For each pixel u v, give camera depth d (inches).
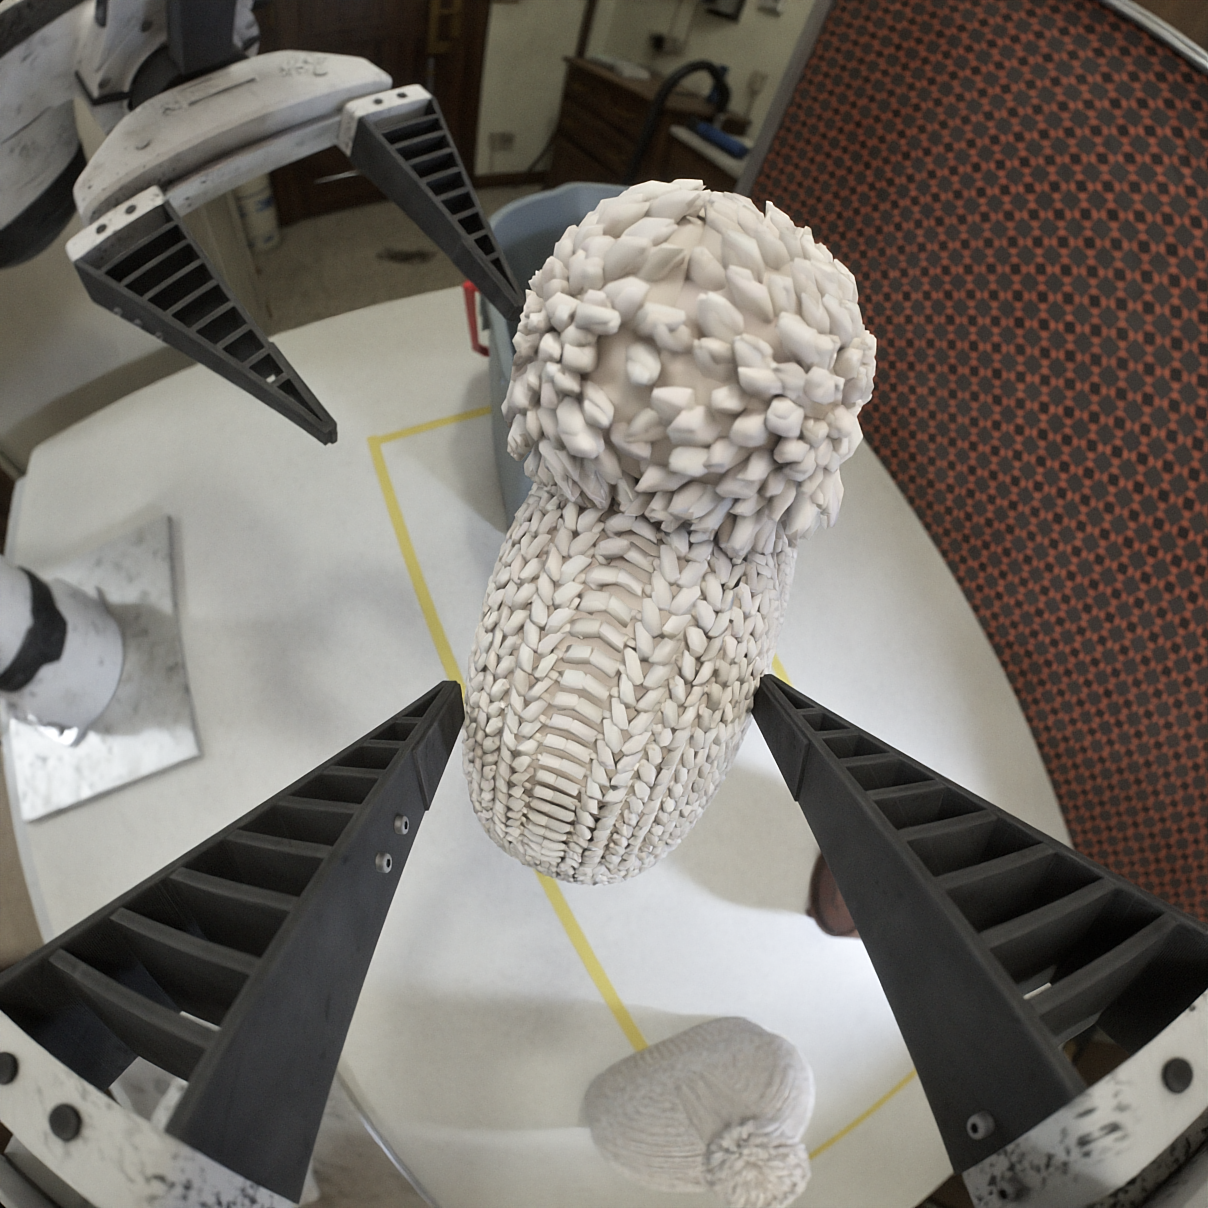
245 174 5.03
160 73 2.86
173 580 17.55
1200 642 13.06
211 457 20.35
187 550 18.44
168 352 25.41
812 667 22.43
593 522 3.81
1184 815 14.03
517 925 16.06
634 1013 15.38
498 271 6.72
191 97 3.37
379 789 3.08
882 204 20.54
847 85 17.33
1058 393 17.04
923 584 26.01
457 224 6.13
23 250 4.34
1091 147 9.13
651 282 2.57
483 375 25.25
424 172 6.08
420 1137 11.57
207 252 27.25
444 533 21.35
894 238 21.13
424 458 22.59
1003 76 10.20
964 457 23.51
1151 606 15.45
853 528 26.31
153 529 17.84
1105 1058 26.91
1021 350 17.90
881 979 2.23
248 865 2.42
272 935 2.01
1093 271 12.61
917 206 18.83
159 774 14.82
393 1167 10.31
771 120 22.39
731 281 2.35
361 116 5.08
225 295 4.53
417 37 47.47
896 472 28.31
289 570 19.26
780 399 2.67
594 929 16.50
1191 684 13.72
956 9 9.14
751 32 38.19
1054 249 13.77
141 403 20.57
